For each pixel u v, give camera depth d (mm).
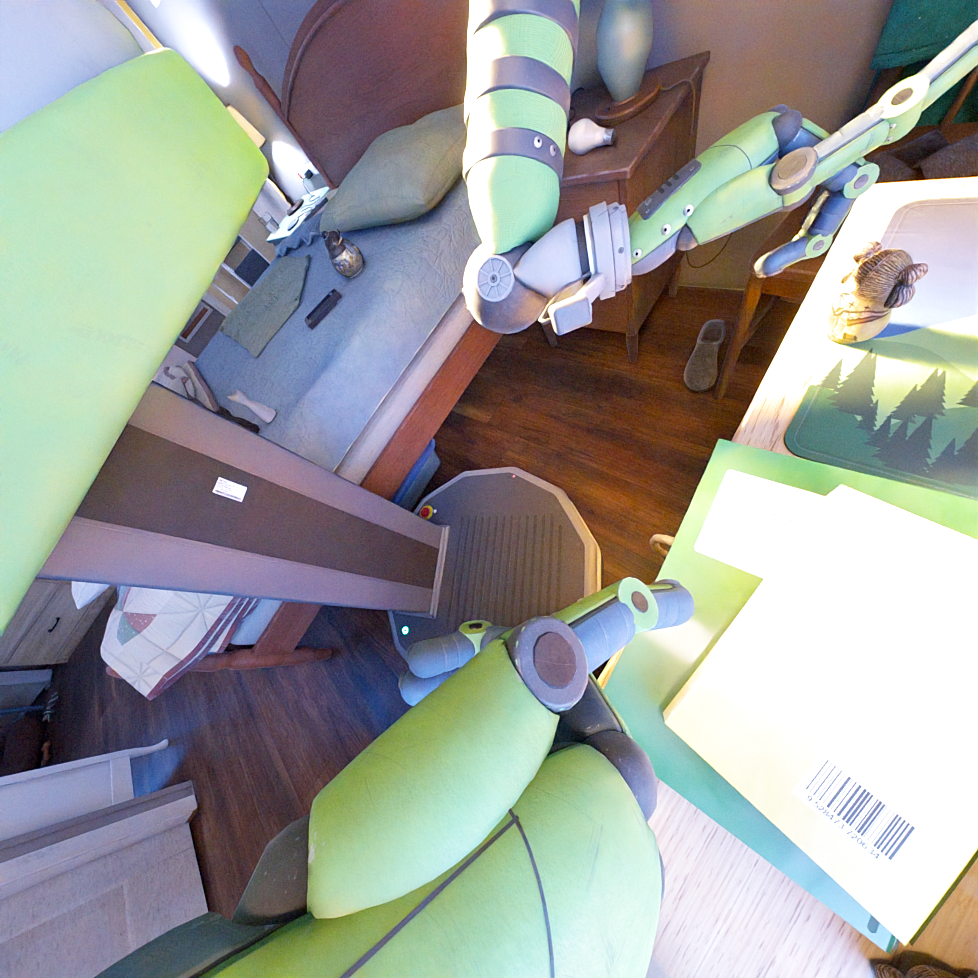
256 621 981
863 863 127
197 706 1509
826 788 139
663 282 1010
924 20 452
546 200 229
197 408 397
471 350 1144
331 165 1537
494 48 190
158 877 1072
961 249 236
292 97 1294
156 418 359
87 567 305
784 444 247
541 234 252
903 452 211
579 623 84
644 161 663
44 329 124
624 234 218
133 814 1144
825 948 154
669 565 223
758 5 580
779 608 171
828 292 272
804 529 187
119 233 146
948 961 137
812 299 276
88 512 307
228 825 1182
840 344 251
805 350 264
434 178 846
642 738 194
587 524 1016
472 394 1452
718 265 1045
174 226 167
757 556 202
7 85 141
